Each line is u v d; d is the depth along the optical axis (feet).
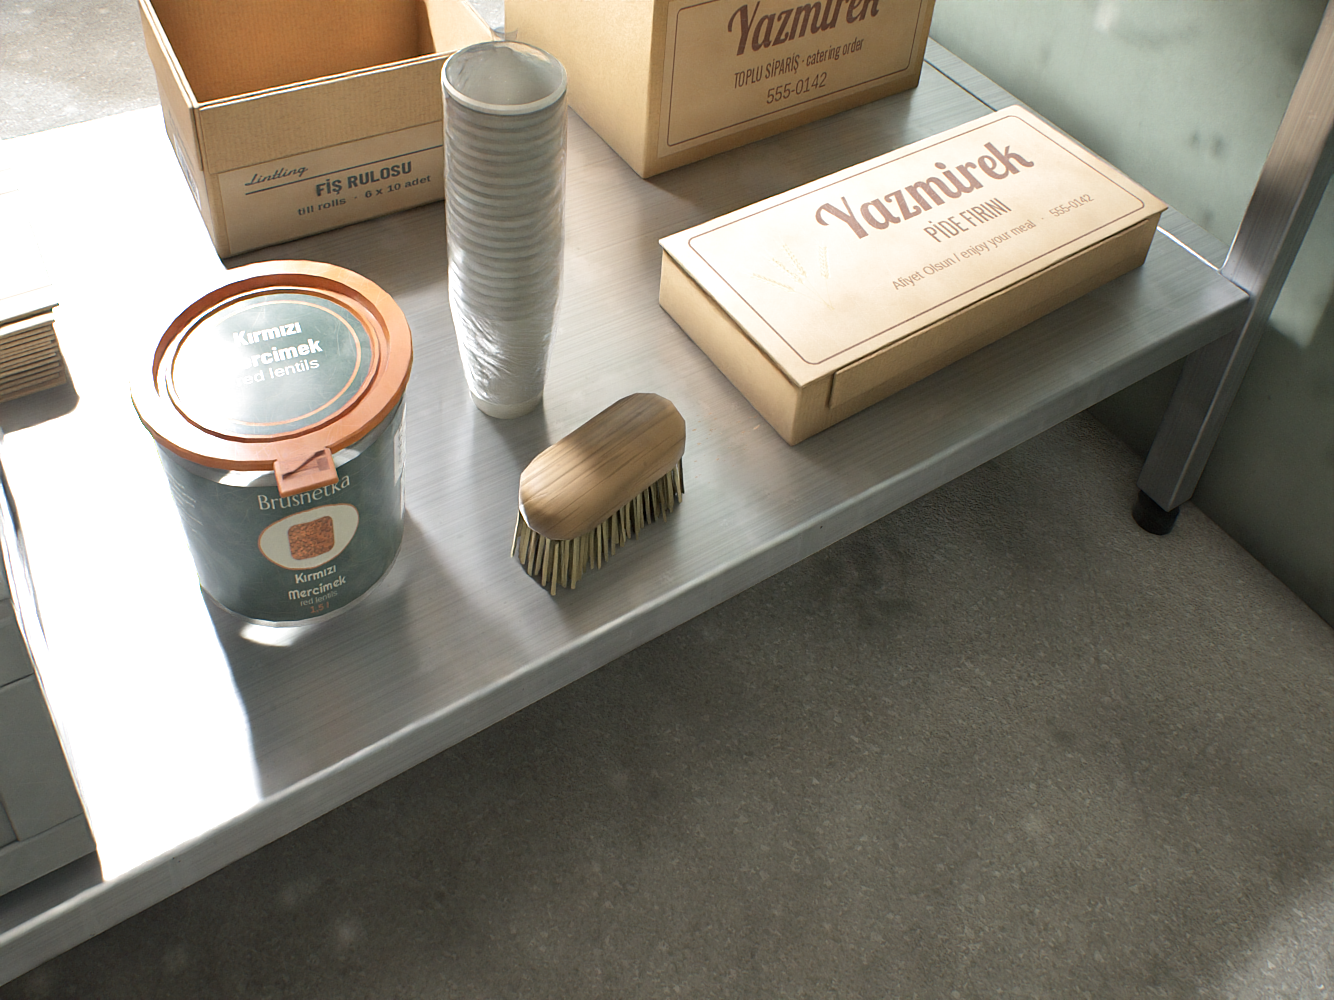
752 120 3.514
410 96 2.992
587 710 3.117
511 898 2.745
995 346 2.959
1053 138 3.375
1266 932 2.828
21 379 2.565
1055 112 3.927
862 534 3.636
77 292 2.833
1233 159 3.415
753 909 2.771
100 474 2.430
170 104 3.014
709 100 3.369
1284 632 3.489
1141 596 3.545
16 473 2.414
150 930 2.630
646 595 2.317
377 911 2.699
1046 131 3.401
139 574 2.259
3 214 2.762
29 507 2.354
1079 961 2.743
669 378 2.778
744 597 3.426
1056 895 2.853
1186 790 3.086
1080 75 3.803
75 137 3.305
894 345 2.662
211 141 2.775
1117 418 4.027
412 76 2.966
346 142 2.976
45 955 1.831
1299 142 2.987
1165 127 3.582
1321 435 3.395
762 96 3.488
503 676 2.160
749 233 2.920
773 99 3.522
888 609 3.436
